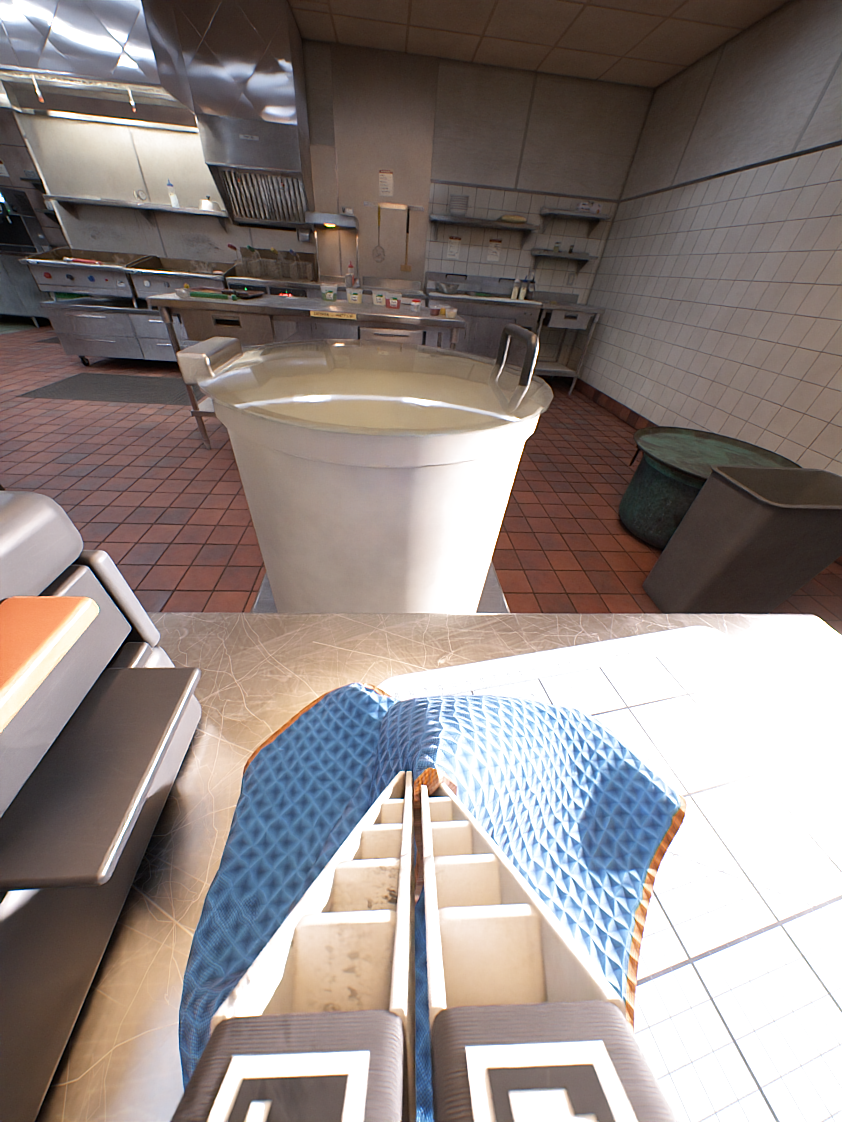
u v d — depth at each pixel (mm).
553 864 157
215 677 228
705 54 2791
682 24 2497
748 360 2441
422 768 111
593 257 3909
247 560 1634
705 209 2791
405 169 3586
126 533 1726
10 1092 97
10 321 5584
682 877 164
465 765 122
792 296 2183
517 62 3116
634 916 151
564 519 2104
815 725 228
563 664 251
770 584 1372
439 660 250
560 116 3415
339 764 189
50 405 2951
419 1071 117
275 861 156
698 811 186
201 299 1979
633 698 234
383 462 272
